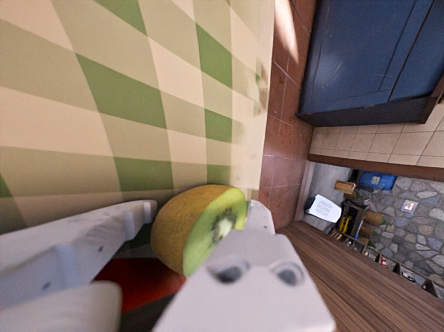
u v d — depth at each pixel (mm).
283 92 1017
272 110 989
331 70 933
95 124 63
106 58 62
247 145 113
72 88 59
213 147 95
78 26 58
